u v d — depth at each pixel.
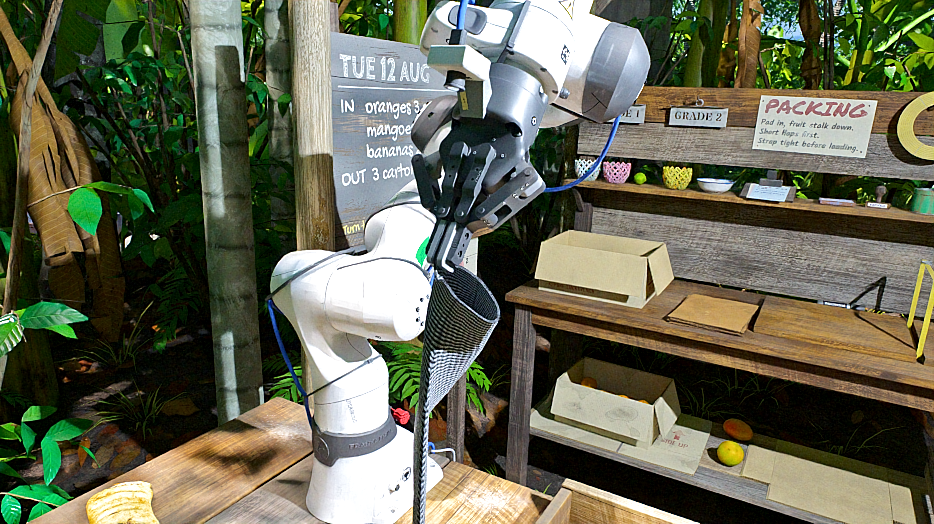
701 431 2.308
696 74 3.316
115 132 2.187
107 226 1.937
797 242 2.161
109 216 1.941
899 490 1.987
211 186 1.662
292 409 1.241
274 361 2.412
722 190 2.109
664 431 2.165
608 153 2.376
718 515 2.271
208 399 2.301
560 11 0.530
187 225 2.063
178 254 2.453
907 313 2.042
